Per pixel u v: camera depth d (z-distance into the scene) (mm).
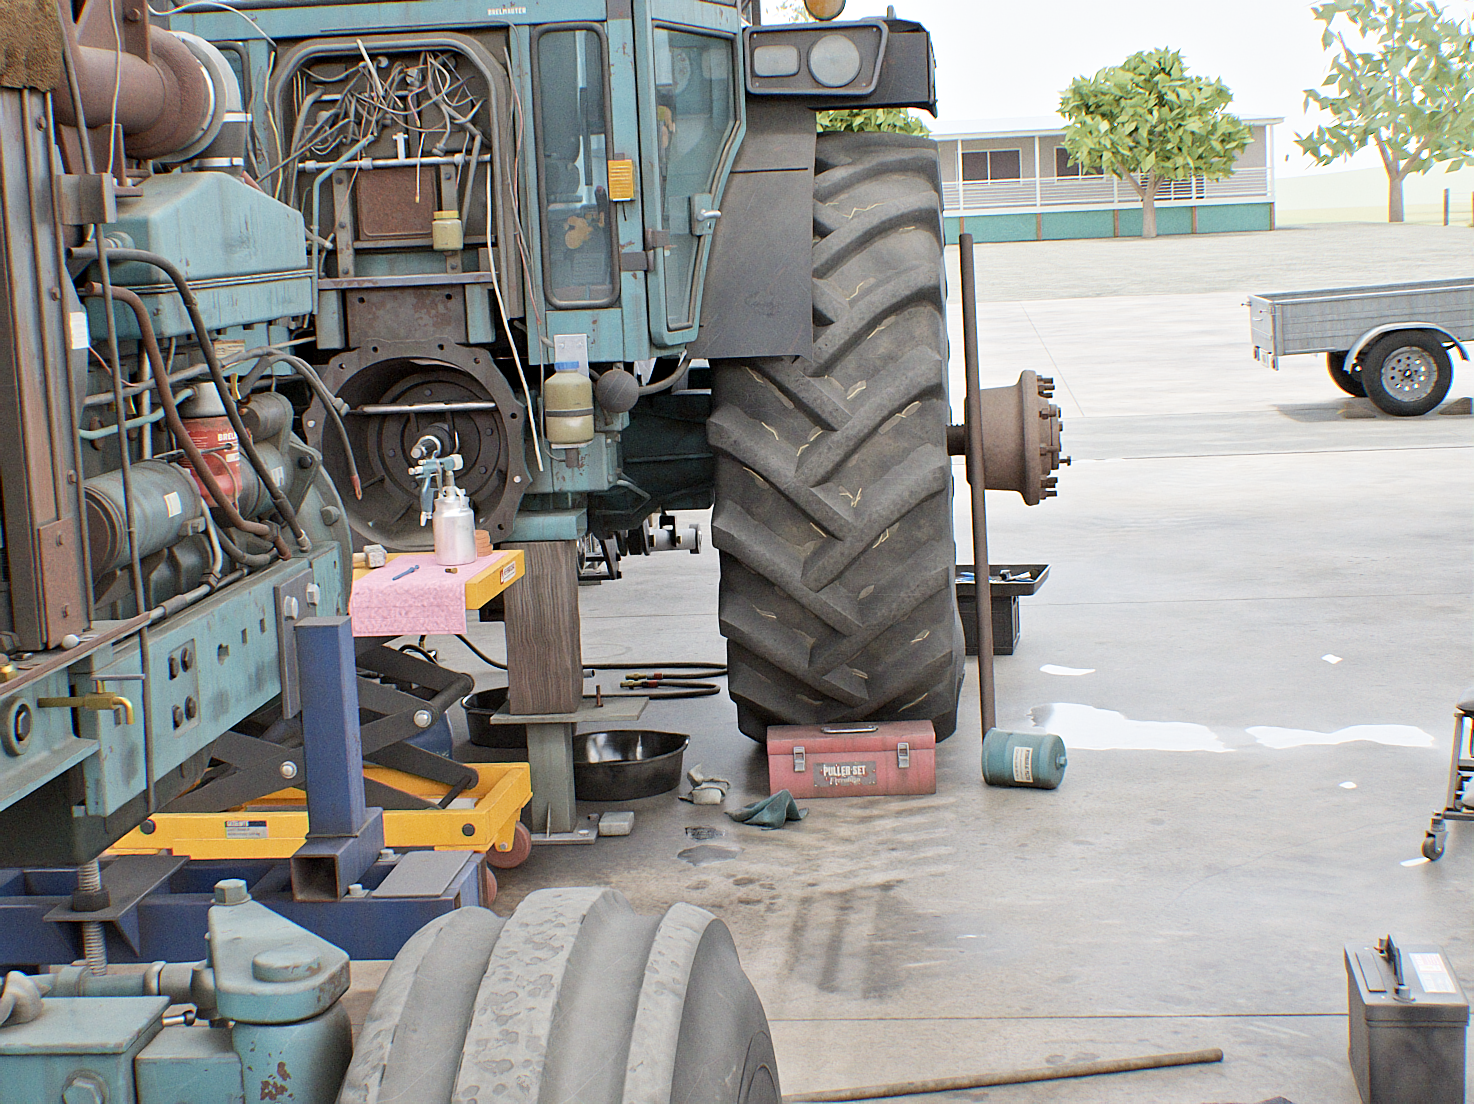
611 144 5575
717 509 6107
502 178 5551
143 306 3011
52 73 2703
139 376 3343
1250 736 6713
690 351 5910
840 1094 4103
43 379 2706
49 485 2712
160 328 3113
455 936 2025
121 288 2975
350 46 5530
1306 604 8791
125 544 3022
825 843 5788
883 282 6060
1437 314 15731
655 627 8939
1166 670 7695
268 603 3532
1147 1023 4430
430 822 5259
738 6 6156
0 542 2644
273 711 5697
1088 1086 4130
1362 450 13752
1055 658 7980
